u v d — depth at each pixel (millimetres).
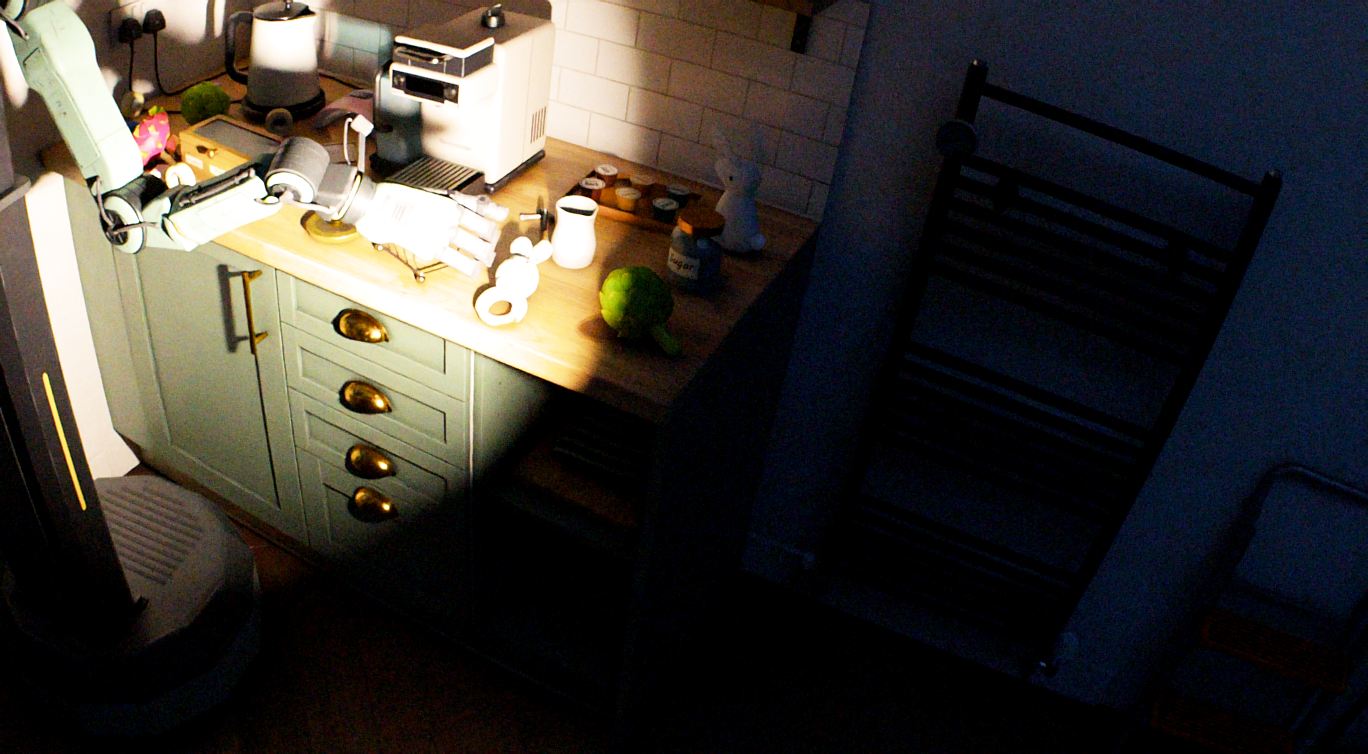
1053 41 1513
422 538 1824
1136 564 1940
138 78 1877
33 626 1562
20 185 1140
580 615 1975
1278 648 1761
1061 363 1796
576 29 1833
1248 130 1444
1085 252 1564
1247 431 1699
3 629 1595
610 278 1416
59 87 1190
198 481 2087
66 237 1846
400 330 1565
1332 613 1796
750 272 1656
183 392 1945
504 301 1485
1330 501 1687
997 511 2015
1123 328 1711
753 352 1709
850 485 2016
